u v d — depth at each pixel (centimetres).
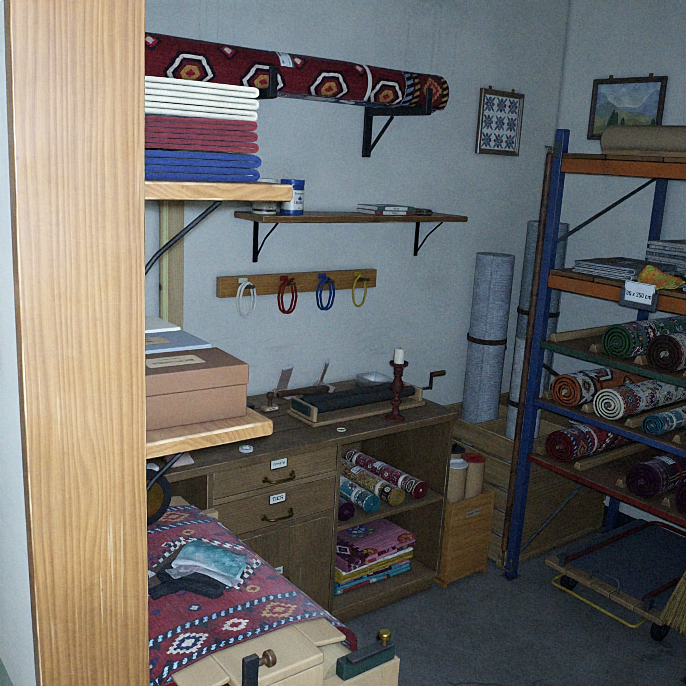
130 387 94.9
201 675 146.5
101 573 98.1
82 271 88.0
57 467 91.4
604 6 363.4
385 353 354.9
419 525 328.4
